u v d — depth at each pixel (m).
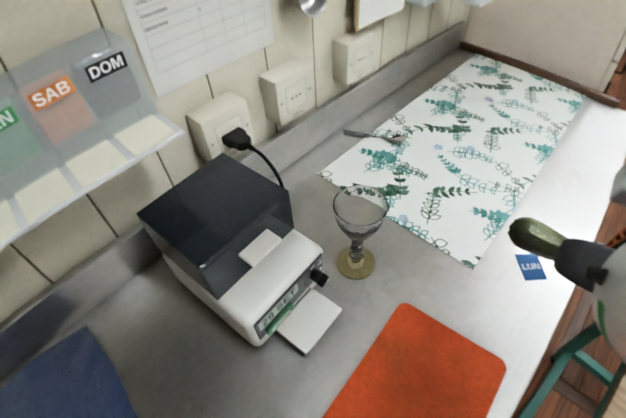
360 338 0.480
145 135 0.351
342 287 0.532
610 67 0.847
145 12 0.376
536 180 0.672
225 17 0.457
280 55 0.570
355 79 0.693
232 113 0.506
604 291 0.192
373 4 0.623
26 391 0.427
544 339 0.468
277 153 0.665
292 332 0.468
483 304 0.507
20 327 0.427
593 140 0.755
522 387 0.429
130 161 0.327
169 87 0.451
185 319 0.503
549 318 0.488
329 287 0.533
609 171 0.687
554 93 0.881
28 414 0.407
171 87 0.453
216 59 0.482
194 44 0.445
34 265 0.424
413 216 0.617
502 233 0.590
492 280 0.533
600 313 0.195
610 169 0.691
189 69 0.459
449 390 0.429
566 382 1.238
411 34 0.842
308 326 0.473
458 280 0.535
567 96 0.873
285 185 0.678
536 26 0.921
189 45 0.440
